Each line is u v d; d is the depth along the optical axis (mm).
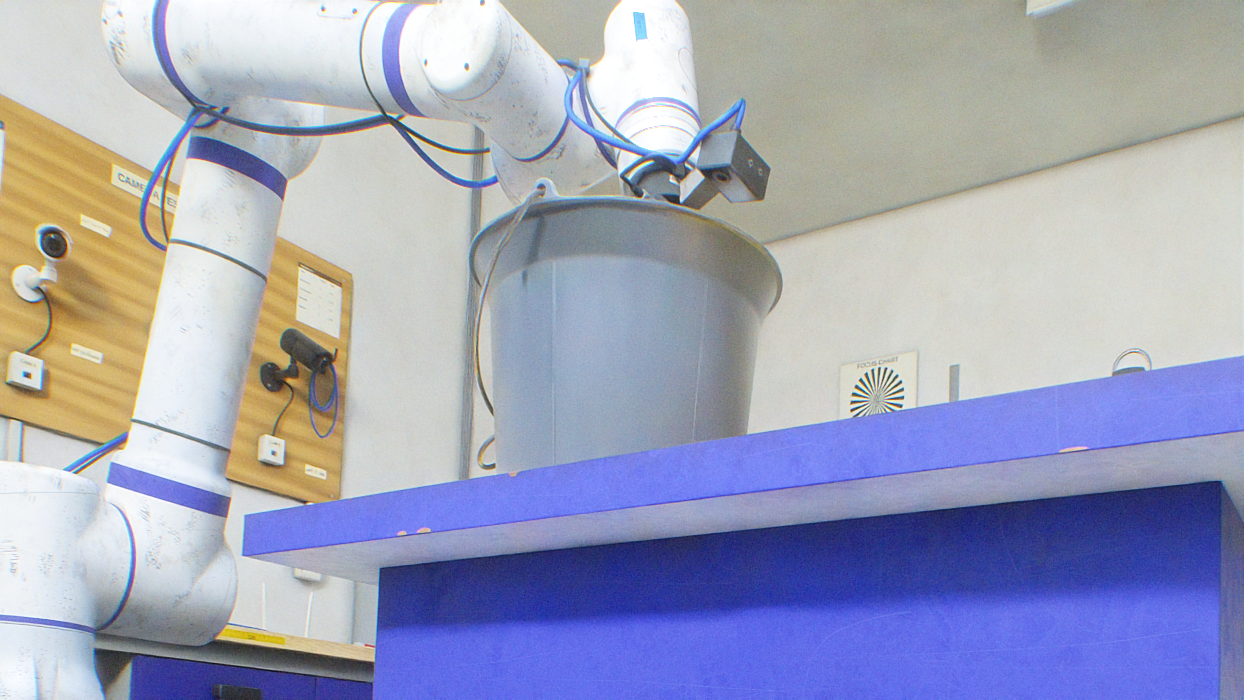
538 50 1135
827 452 694
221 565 1564
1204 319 3664
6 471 1321
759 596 820
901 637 754
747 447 727
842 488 704
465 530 877
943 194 4198
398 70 1141
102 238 2627
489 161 3772
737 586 831
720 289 984
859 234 4407
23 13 2494
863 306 4374
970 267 4136
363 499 940
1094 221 3890
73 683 1353
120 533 1429
